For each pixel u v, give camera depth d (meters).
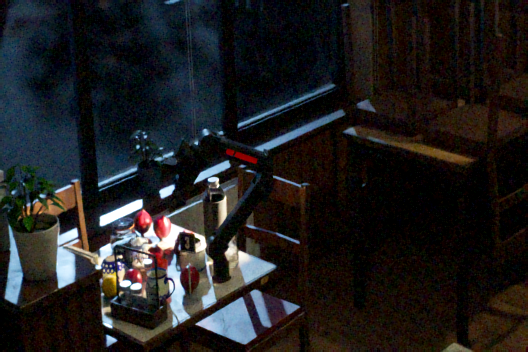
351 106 5.820
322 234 6.464
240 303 4.899
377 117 5.709
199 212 5.598
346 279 6.248
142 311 4.067
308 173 6.322
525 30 6.444
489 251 6.447
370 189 6.115
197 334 4.756
